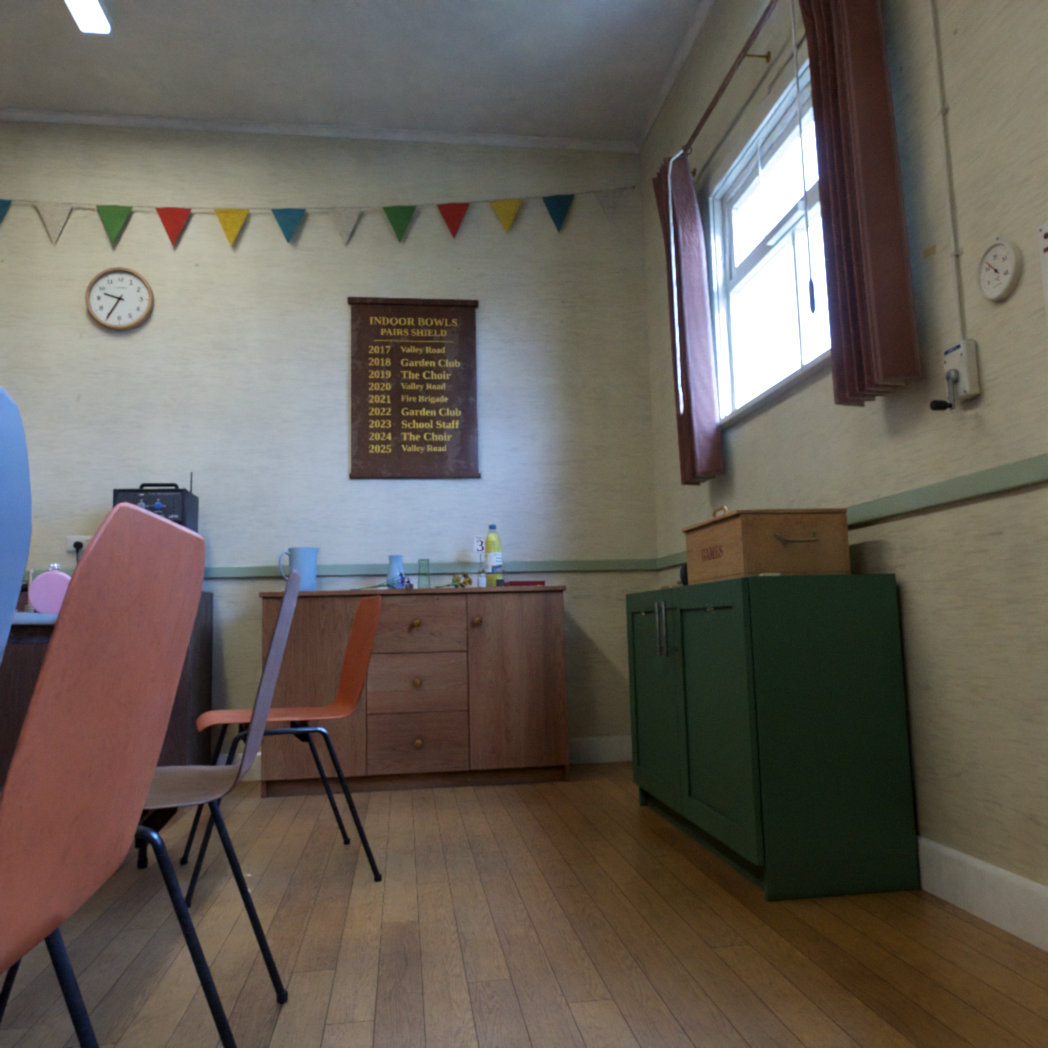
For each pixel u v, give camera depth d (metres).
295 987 1.671
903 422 2.251
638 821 2.973
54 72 3.940
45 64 3.883
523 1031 1.465
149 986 1.695
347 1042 1.443
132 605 0.684
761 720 2.152
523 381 4.434
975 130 1.959
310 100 4.202
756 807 2.124
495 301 4.465
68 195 4.225
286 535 4.173
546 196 4.541
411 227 4.450
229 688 4.051
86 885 0.733
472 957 1.797
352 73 4.006
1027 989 1.573
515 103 4.272
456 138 4.527
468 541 4.293
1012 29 1.838
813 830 2.136
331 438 4.260
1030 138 1.789
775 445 3.021
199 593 0.907
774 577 2.202
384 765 3.638
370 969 1.749
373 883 2.337
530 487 4.371
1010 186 1.848
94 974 1.763
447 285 4.439
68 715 0.606
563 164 4.612
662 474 4.331
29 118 4.234
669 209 3.638
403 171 4.481
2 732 3.464
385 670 3.686
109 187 4.258
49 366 4.114
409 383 4.329
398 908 2.124
